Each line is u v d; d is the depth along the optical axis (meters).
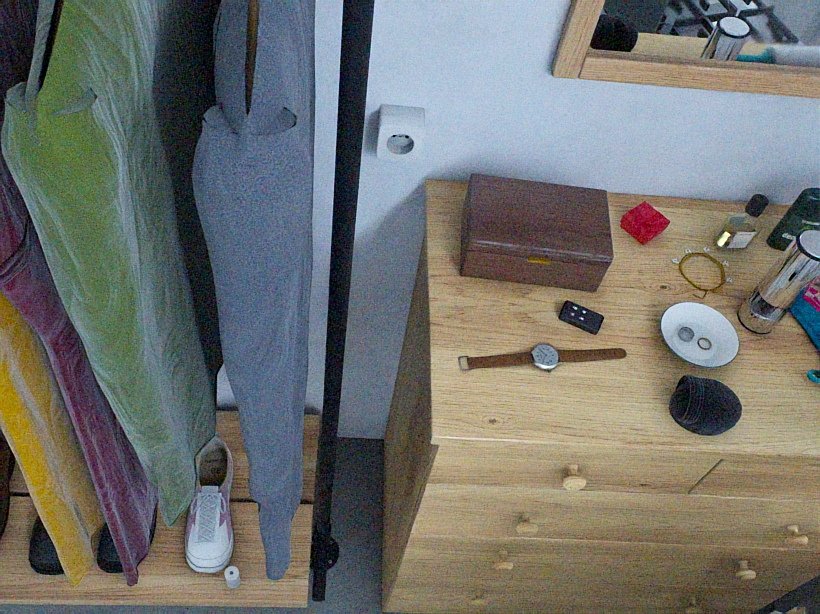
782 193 1.284
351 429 1.946
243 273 0.589
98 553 1.549
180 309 0.819
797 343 1.136
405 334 1.574
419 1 0.994
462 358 1.053
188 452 1.004
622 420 1.028
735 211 1.275
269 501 0.977
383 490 1.902
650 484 1.142
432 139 1.179
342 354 1.107
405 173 1.235
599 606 1.653
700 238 1.232
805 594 1.763
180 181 0.781
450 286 1.120
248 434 0.814
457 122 1.153
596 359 1.075
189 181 0.812
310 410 1.864
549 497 1.179
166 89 0.687
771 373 1.100
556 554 1.388
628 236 1.217
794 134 1.183
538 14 1.011
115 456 1.020
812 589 1.740
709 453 1.024
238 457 1.731
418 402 1.280
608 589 1.556
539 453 1.056
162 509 0.992
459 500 1.186
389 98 1.116
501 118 1.148
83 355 0.870
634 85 1.104
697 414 0.997
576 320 1.097
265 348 0.673
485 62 1.069
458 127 1.160
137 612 1.693
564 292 1.139
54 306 0.771
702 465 1.089
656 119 1.154
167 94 0.692
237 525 1.646
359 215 1.312
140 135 0.618
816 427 1.058
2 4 0.613
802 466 1.093
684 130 1.172
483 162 1.218
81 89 0.517
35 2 0.680
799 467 1.095
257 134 0.512
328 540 1.710
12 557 1.560
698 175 1.248
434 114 1.140
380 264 1.419
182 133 0.755
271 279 0.602
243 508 1.668
